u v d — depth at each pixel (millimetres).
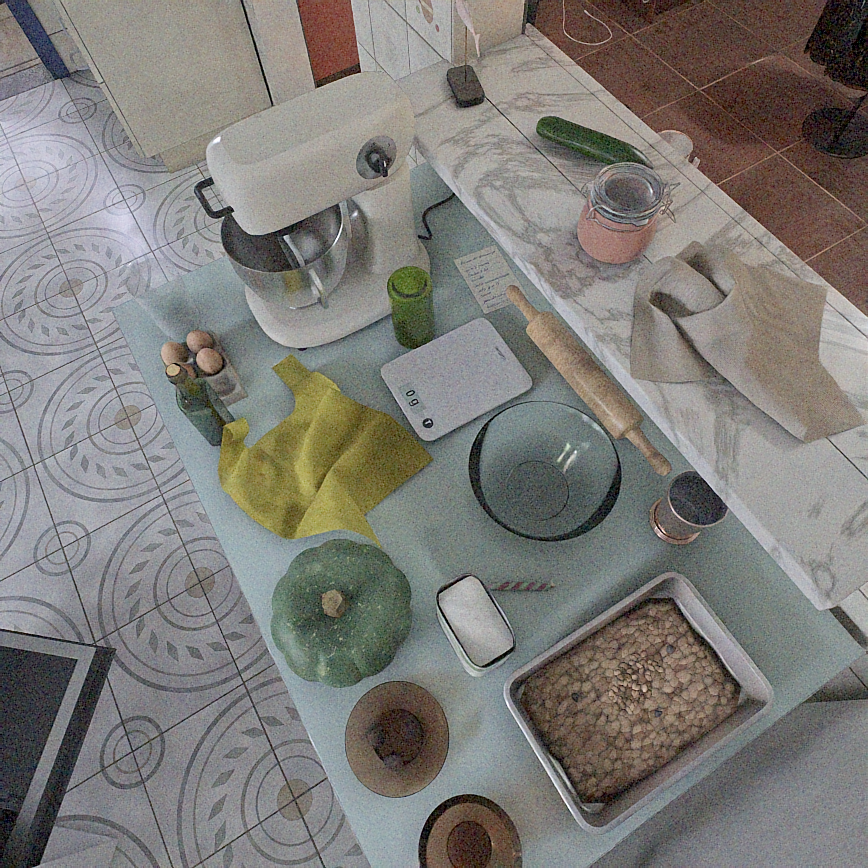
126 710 1571
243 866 1418
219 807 1471
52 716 1249
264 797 1476
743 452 755
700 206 928
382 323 1132
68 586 1715
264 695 1574
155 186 2376
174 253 2224
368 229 1047
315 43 2385
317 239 1123
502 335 1110
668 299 845
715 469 747
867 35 1951
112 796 1490
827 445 754
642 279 866
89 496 1830
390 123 879
